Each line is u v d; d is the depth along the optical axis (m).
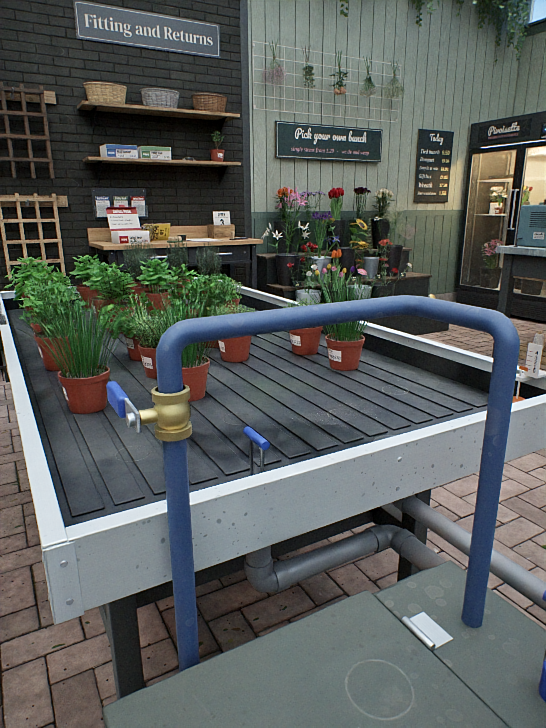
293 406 1.124
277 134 4.481
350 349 1.340
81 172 3.844
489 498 0.594
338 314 0.604
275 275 4.545
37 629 1.457
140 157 3.825
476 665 0.594
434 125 5.344
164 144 4.083
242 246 4.062
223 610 1.517
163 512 0.603
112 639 0.963
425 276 4.995
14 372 1.123
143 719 0.529
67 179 3.810
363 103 4.870
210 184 4.345
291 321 0.574
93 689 1.270
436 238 5.752
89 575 0.578
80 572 0.572
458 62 5.293
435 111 5.305
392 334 1.477
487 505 0.597
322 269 4.197
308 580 1.638
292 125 4.529
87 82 3.717
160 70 3.934
